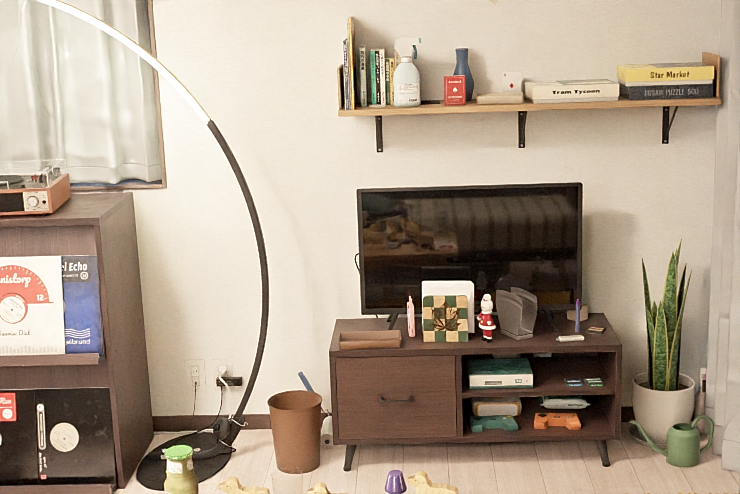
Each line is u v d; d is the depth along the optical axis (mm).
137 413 3730
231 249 3844
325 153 3755
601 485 3446
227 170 3781
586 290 3830
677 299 3703
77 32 3710
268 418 3973
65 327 3421
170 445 3854
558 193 3568
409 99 3508
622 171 3732
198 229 3832
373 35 3660
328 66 3688
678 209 3754
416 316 3875
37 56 3744
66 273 3412
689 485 3425
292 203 3799
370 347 3501
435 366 3502
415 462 3662
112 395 3471
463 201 3585
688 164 3718
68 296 3416
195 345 3929
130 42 3421
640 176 3733
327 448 3787
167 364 3950
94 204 3549
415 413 3541
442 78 3683
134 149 3813
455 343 3530
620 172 3733
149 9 3657
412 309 3574
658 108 3679
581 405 3735
